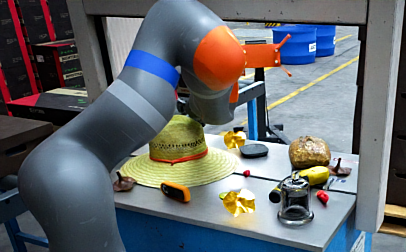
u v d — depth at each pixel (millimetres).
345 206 1309
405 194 2675
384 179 1318
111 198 938
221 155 1603
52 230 888
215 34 947
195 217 1259
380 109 1189
